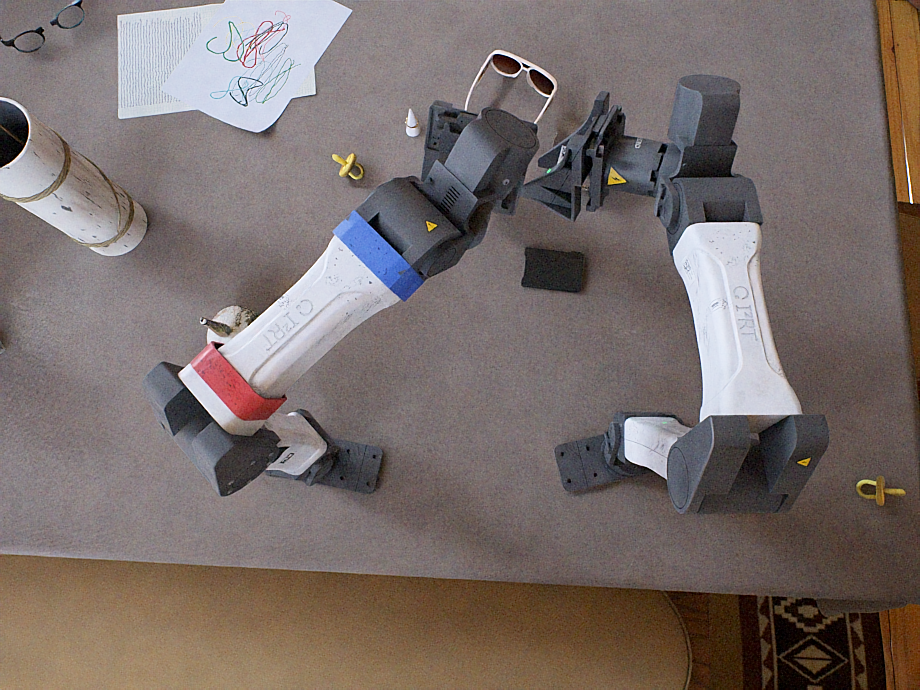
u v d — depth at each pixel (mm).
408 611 1112
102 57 1063
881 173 997
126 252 983
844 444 913
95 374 944
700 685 1118
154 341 954
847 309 957
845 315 955
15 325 961
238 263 980
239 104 1039
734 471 484
